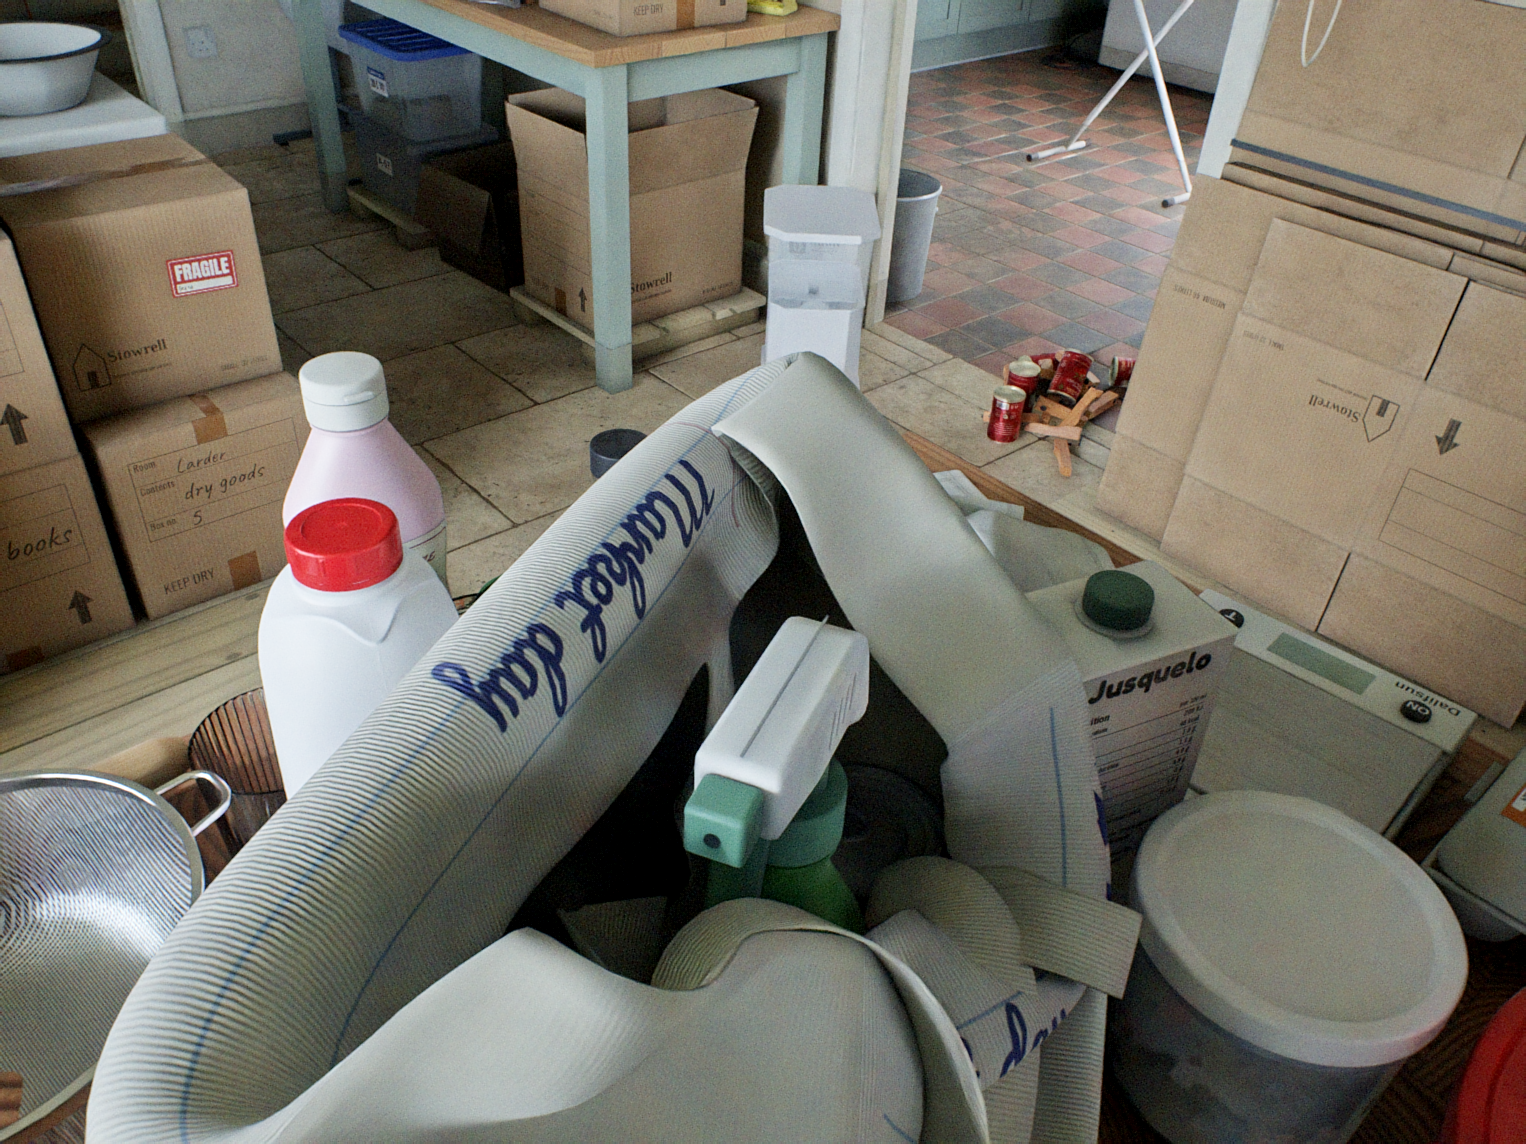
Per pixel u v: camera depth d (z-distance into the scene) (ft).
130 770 2.015
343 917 0.825
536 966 0.712
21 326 5.574
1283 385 6.823
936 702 1.329
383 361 10.007
